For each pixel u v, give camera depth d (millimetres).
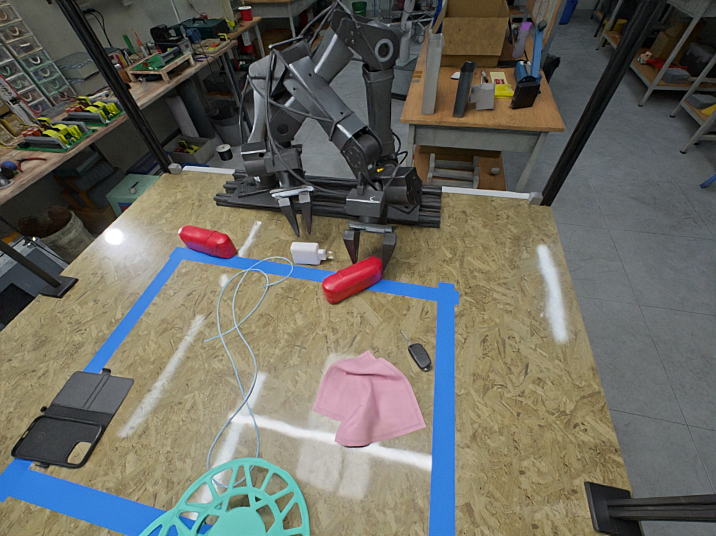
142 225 925
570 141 761
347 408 568
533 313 676
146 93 1863
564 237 1966
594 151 2562
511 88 1550
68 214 1713
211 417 570
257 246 846
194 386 608
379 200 555
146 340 678
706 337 1505
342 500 483
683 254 1835
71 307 745
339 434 537
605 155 2518
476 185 1897
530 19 5066
